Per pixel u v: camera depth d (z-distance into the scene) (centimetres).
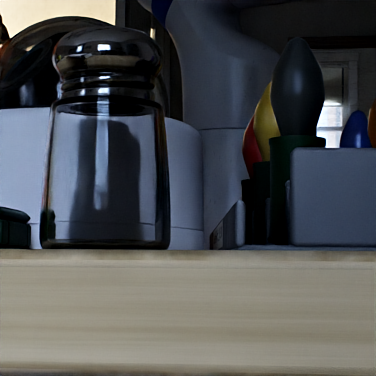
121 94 35.4
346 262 21.4
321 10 431.4
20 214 39.6
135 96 35.7
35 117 43.3
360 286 21.2
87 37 35.4
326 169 34.2
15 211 39.2
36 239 42.6
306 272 21.3
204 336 21.4
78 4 622.0
